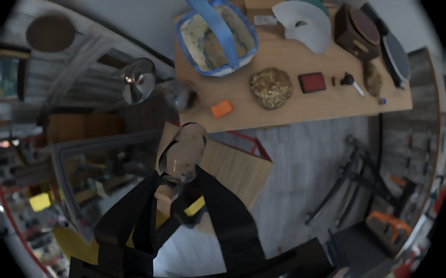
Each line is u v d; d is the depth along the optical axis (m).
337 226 0.934
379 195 0.460
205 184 0.087
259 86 0.313
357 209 0.951
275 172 1.174
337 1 0.225
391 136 0.622
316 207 1.095
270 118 0.343
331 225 1.049
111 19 0.283
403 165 0.418
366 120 0.899
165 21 0.407
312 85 0.297
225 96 0.363
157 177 0.113
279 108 0.336
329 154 1.042
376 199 0.744
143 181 0.095
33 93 0.284
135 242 0.069
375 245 0.428
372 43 0.162
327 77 0.294
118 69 0.619
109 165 0.755
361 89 0.265
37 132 1.092
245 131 1.205
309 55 0.300
